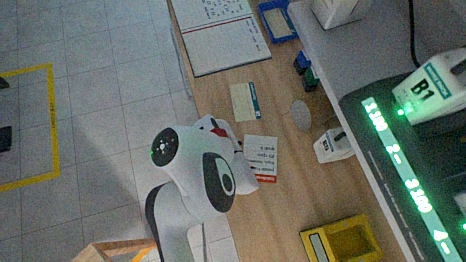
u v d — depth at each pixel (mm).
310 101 759
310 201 755
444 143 441
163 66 1835
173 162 422
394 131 409
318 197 758
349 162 794
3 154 1614
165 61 1850
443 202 367
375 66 511
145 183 1553
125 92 1764
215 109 856
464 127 424
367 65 512
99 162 1597
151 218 472
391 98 421
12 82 1790
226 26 956
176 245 464
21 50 1882
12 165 1590
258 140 815
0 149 1497
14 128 1673
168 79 1799
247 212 744
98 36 1925
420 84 373
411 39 515
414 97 388
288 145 813
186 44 928
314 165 791
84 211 1497
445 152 436
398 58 517
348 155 747
